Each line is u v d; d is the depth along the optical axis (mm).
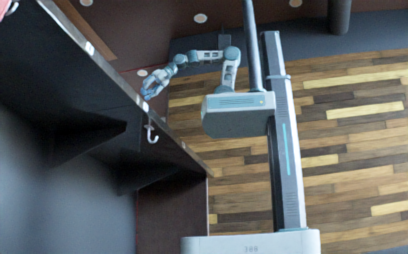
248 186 3424
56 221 1307
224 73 1771
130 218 1992
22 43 770
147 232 2007
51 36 761
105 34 4247
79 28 4053
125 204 1961
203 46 4262
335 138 3382
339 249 2934
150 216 2044
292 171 1280
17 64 856
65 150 1333
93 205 1622
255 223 3254
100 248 1604
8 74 900
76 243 1415
